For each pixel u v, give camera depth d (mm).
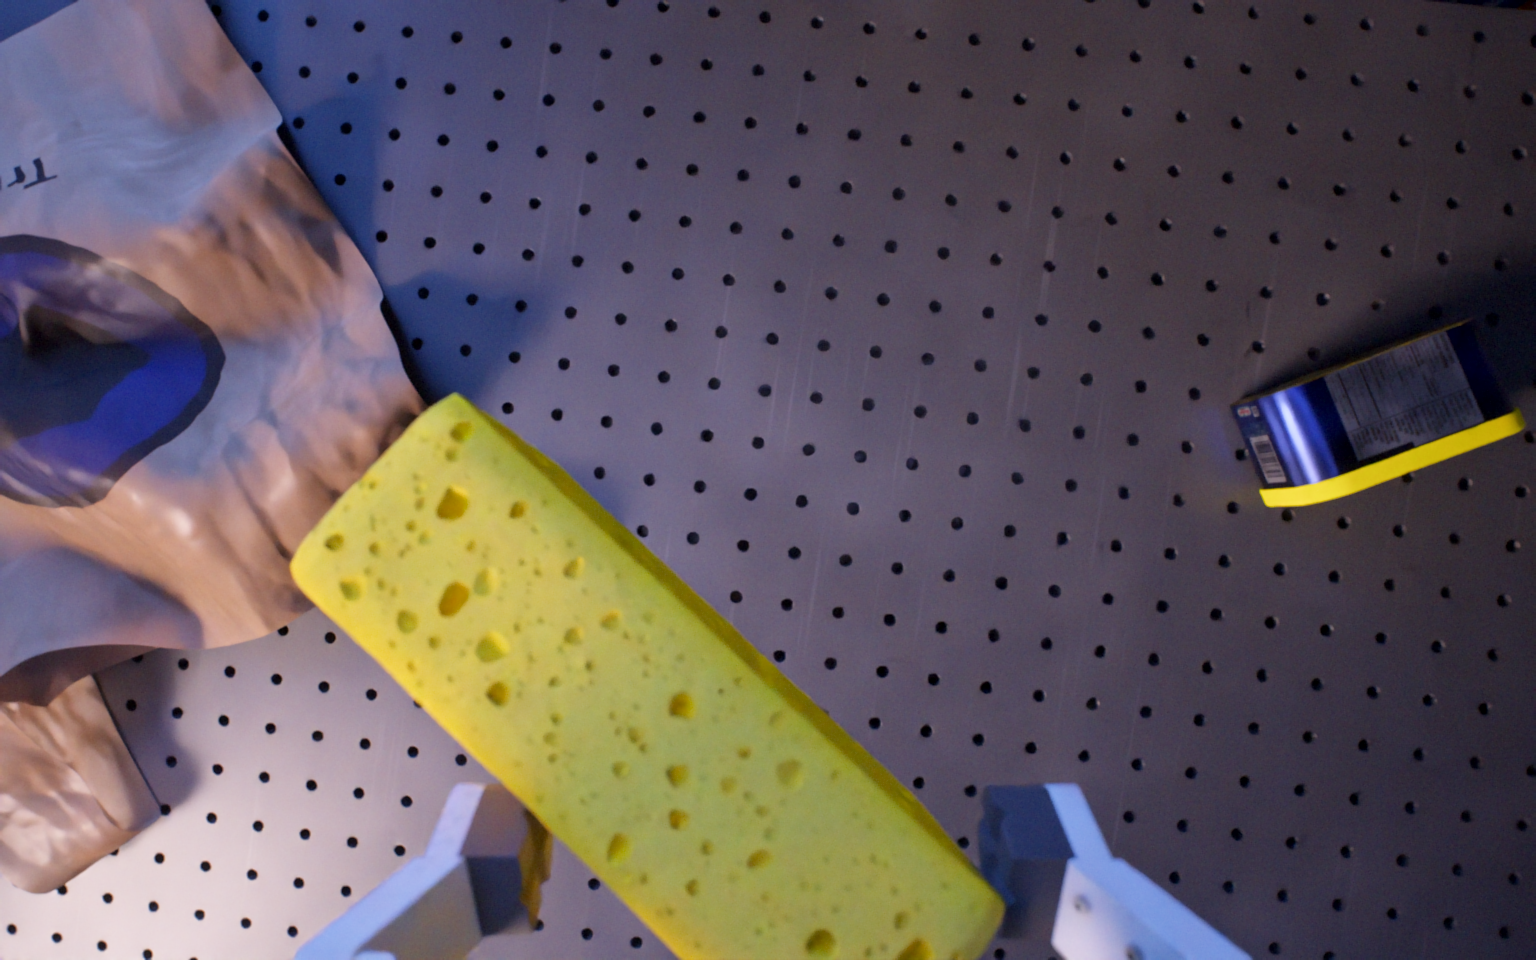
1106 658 419
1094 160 415
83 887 457
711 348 429
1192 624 416
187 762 452
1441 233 405
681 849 129
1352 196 407
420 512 134
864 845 128
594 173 431
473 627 132
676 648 132
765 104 425
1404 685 410
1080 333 417
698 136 427
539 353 435
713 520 431
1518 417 355
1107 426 417
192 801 452
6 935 460
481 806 142
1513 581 406
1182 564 416
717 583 431
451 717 132
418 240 438
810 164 424
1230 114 410
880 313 423
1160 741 418
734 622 431
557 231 433
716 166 427
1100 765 420
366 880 446
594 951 439
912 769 426
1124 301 415
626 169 430
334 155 440
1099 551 418
